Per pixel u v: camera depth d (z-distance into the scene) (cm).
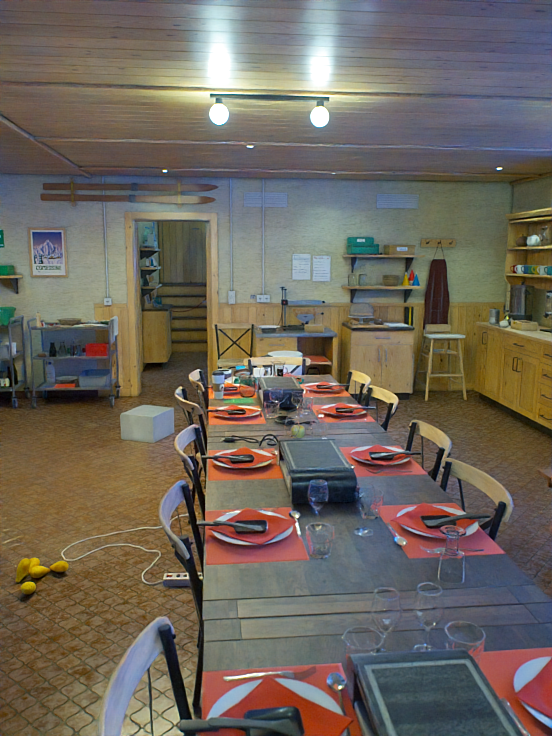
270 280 752.1
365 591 170.0
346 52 279.3
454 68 302.4
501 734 103.6
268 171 658.8
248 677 134.2
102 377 701.7
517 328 660.9
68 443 567.8
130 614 298.1
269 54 282.8
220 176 720.0
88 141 488.3
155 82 329.0
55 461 518.2
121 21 243.3
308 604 163.7
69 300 733.4
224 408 362.6
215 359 760.4
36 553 358.5
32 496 442.9
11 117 414.4
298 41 265.1
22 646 273.4
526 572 339.5
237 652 143.7
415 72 309.3
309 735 117.1
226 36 259.4
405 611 160.6
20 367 741.0
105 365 750.2
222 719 117.4
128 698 122.2
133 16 238.2
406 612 160.2
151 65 299.6
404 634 150.8
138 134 471.0
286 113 399.5
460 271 772.8
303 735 117.3
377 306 769.6
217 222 734.7
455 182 753.7
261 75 315.5
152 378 869.1
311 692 127.3
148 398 747.1
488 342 714.2
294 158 584.2
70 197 709.3
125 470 497.1
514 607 162.7
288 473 252.9
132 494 447.8
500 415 674.1
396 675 118.1
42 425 627.3
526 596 167.8
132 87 335.0
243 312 755.1
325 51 278.1
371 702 110.9
